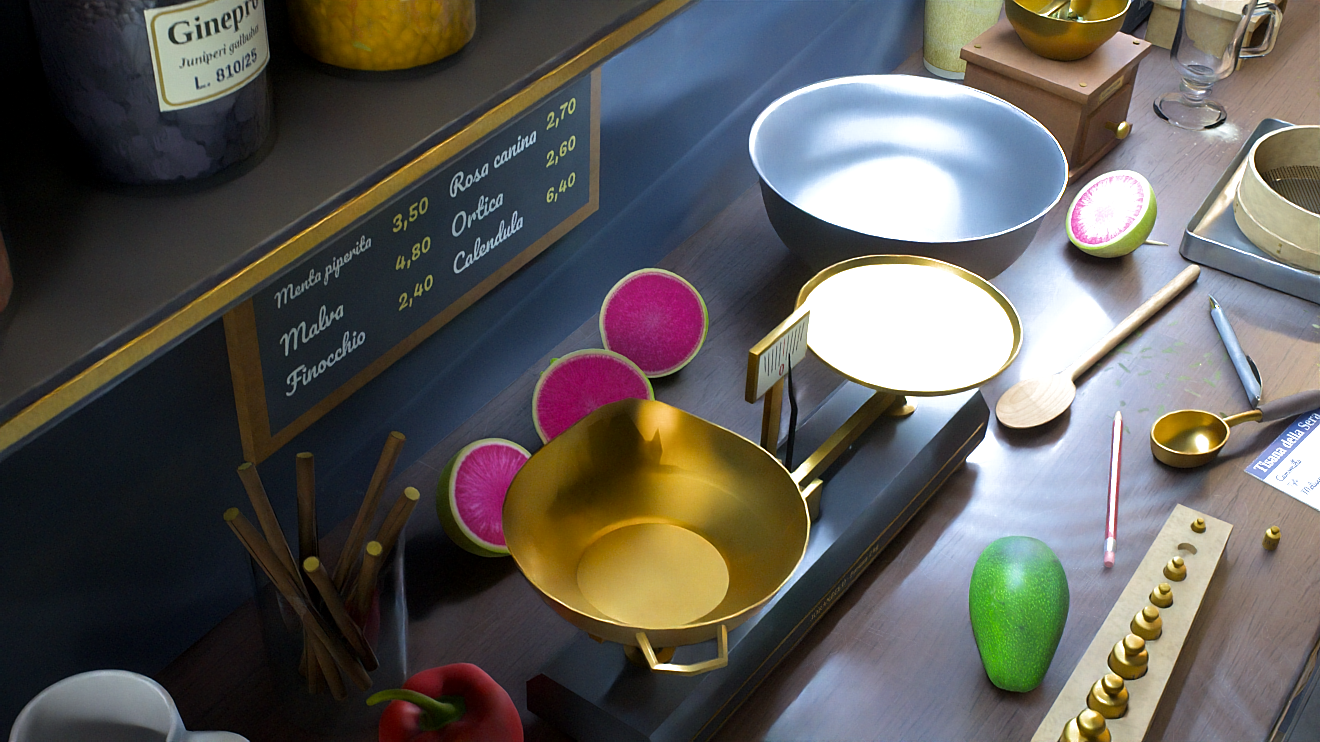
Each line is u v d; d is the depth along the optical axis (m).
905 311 1.214
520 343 1.324
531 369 1.351
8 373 0.649
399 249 1.119
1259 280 1.478
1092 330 1.419
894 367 1.164
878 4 1.657
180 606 1.088
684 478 1.055
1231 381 1.373
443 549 1.192
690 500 1.048
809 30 1.548
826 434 1.217
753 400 1.064
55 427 0.933
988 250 1.346
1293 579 1.201
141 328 0.680
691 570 1.017
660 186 1.420
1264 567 1.209
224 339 1.025
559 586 0.987
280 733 1.061
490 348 1.289
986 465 1.283
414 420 1.238
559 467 1.033
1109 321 1.430
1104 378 1.370
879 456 1.201
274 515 1.021
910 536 1.220
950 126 1.522
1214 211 1.566
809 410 1.325
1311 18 1.882
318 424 1.139
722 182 1.516
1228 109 1.717
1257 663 1.138
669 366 1.334
